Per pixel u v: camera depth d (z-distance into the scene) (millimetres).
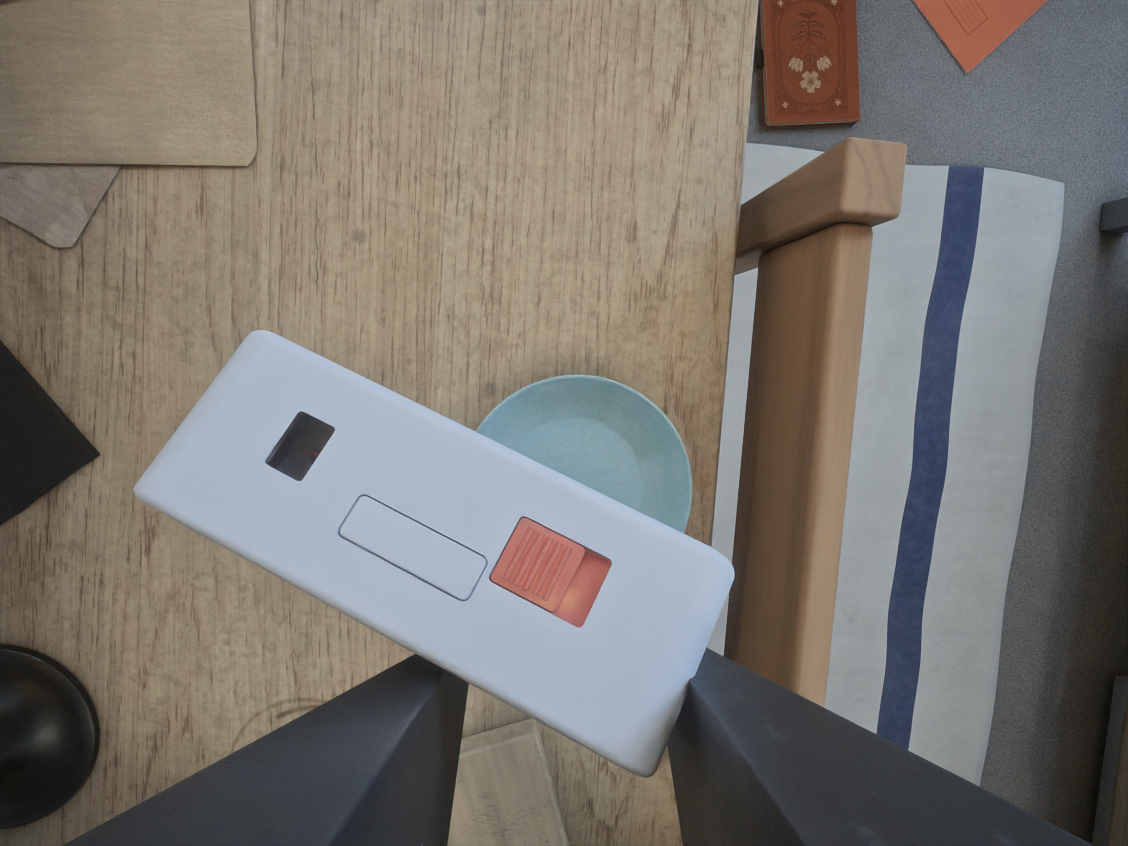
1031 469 1188
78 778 330
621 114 335
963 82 1114
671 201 342
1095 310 1175
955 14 1099
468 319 336
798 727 72
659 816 371
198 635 336
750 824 62
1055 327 1170
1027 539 1200
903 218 1115
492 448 99
